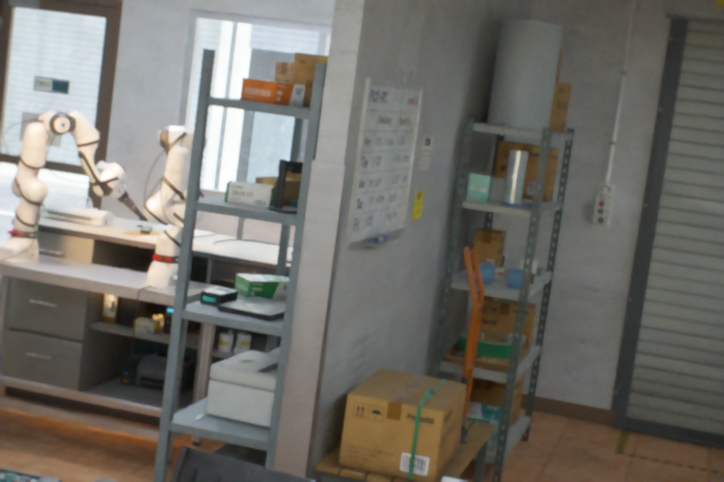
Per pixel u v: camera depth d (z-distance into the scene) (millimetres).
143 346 6971
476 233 6549
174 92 8192
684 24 7279
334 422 4707
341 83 4277
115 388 6594
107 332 6619
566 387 7685
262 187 4552
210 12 8117
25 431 6006
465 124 6030
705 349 7408
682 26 7283
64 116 6000
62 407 6487
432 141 5549
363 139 4453
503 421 6096
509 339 6477
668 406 7486
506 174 6217
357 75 4290
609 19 7450
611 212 7535
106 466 5651
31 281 6419
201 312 4516
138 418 6393
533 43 6054
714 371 7402
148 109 8247
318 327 4357
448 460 4708
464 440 5033
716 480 6723
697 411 7445
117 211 8361
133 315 6454
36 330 6434
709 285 7374
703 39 7274
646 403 7518
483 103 6567
